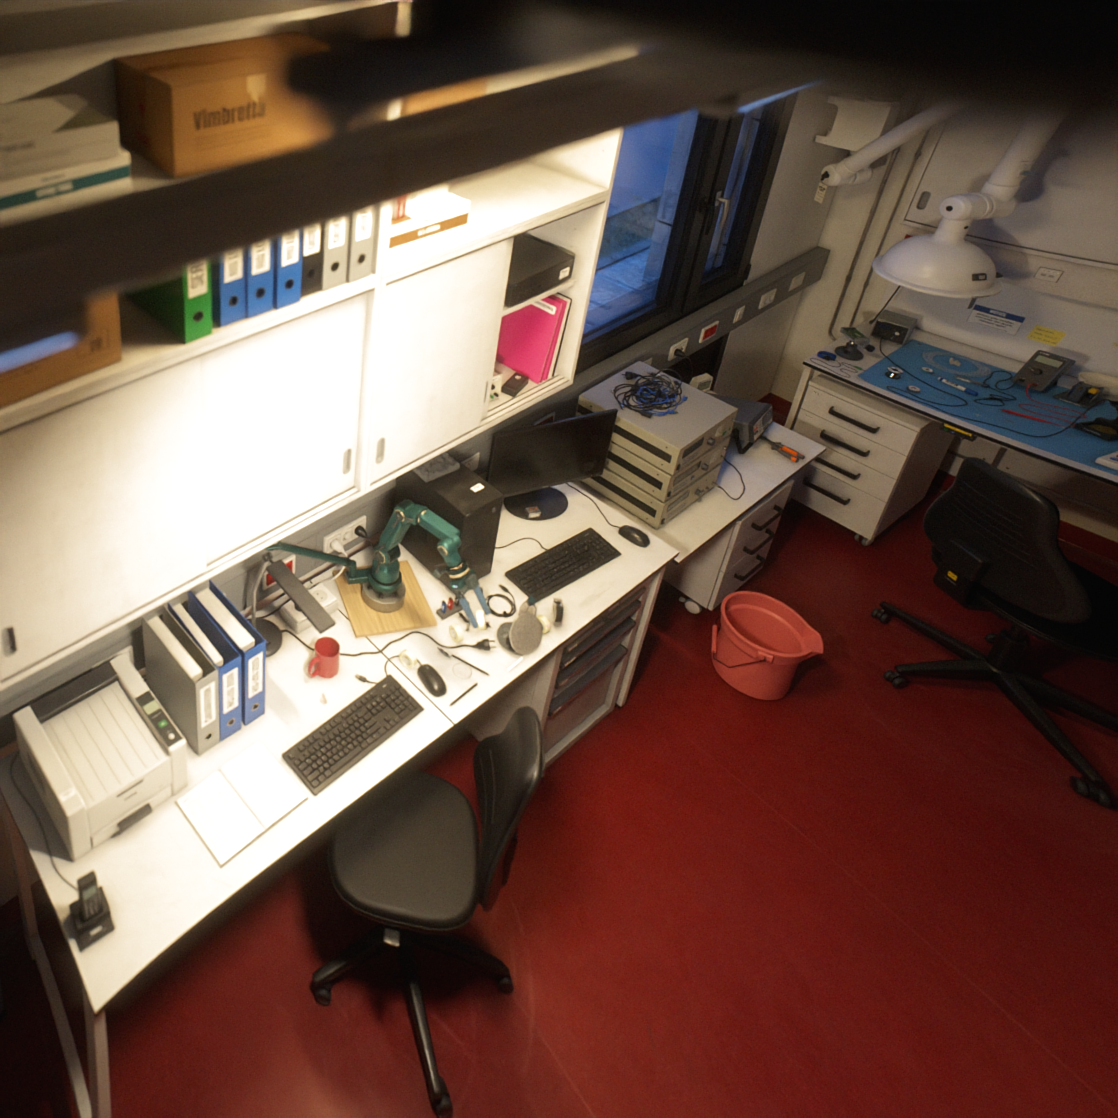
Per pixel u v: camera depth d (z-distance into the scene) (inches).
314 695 107.90
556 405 147.18
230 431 88.85
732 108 47.48
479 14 9.68
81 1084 101.38
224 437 88.66
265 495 96.00
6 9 72.08
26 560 78.37
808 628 144.55
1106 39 5.79
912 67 6.45
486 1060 107.53
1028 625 136.37
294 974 112.78
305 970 113.11
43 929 117.31
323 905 119.19
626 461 140.77
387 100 10.00
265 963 113.71
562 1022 110.51
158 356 78.01
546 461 131.46
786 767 136.84
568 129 39.10
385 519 129.82
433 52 10.16
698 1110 107.52
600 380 153.04
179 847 92.10
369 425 100.52
